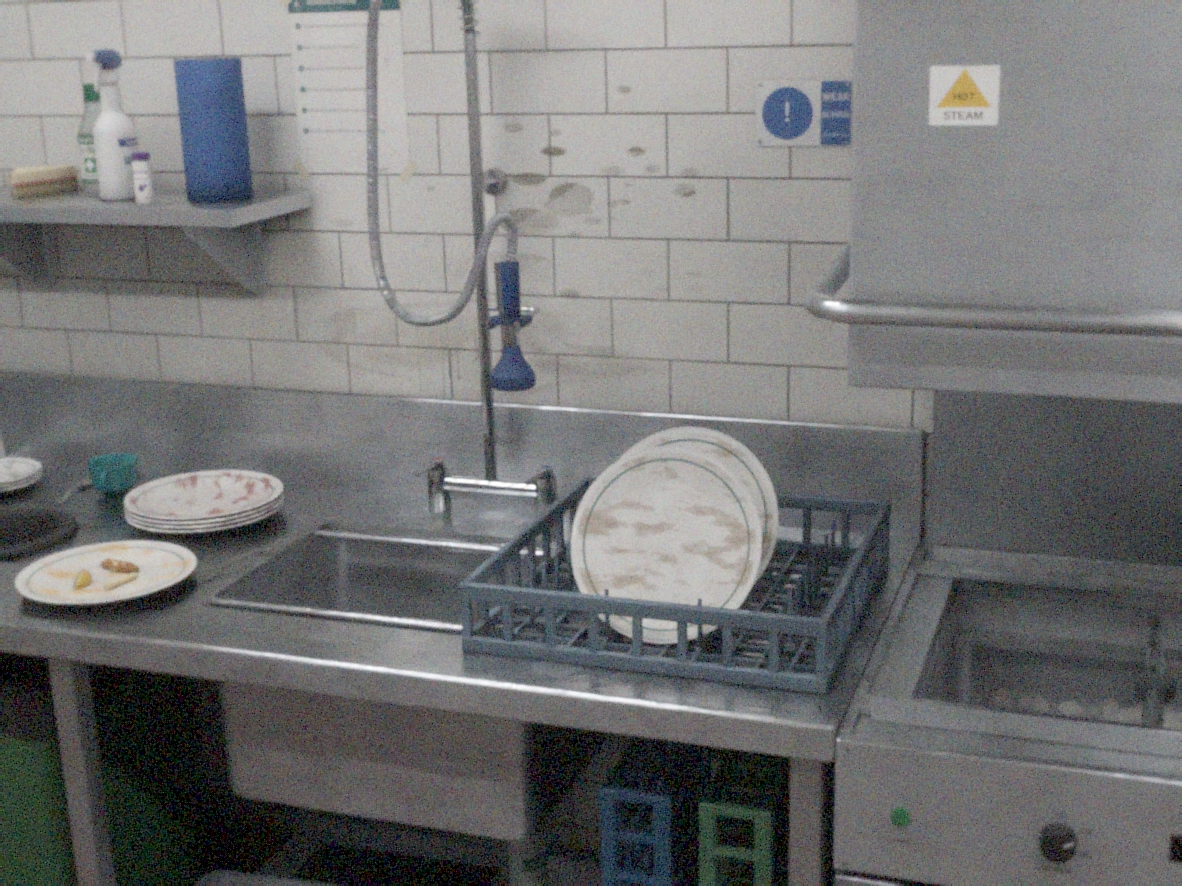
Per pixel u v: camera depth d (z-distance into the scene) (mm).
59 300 2949
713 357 2544
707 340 2540
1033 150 1599
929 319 1613
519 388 2426
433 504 2690
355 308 2741
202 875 2932
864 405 2482
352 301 2739
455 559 2599
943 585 2329
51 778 2484
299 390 2819
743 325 2512
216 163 2555
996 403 2327
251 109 2702
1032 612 2352
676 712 1905
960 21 1589
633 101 2472
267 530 2625
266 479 2769
